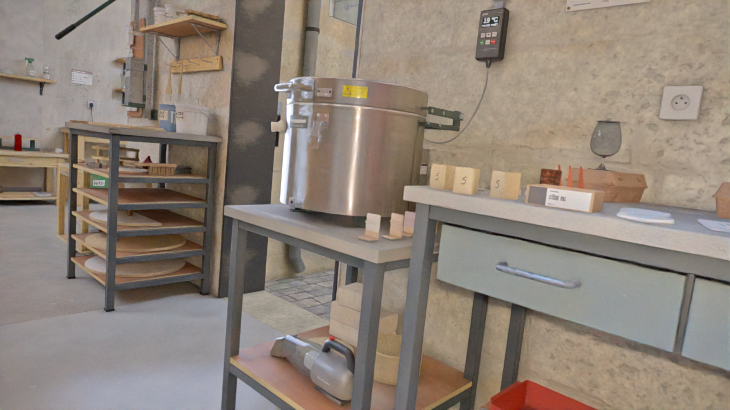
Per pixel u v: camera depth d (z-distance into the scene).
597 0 1.275
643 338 0.722
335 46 3.197
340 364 1.308
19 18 4.888
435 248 1.198
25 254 3.152
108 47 5.526
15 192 4.920
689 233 0.646
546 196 0.810
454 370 1.570
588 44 1.298
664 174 1.185
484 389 1.542
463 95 1.569
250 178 2.696
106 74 5.554
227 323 1.513
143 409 1.558
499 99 1.481
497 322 1.506
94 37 5.406
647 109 1.206
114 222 2.286
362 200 1.271
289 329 2.331
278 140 2.821
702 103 1.128
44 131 5.196
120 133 2.226
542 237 0.807
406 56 1.730
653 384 1.209
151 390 1.675
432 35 1.649
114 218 2.283
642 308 0.722
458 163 1.588
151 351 1.966
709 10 1.114
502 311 1.494
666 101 1.165
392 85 1.251
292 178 1.335
